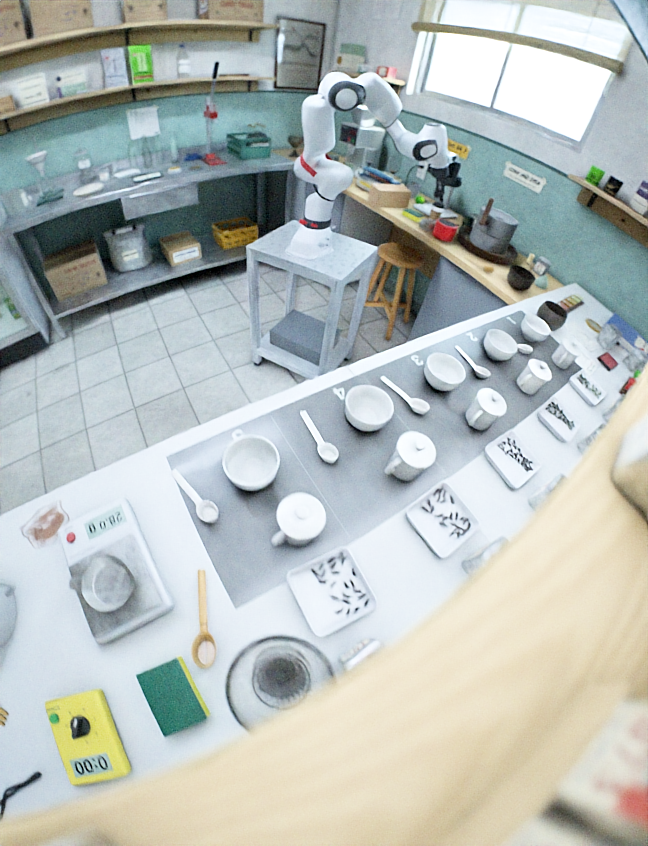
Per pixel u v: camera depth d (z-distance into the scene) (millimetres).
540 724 101
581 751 75
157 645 407
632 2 101
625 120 734
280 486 582
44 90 1008
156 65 1306
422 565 523
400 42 1288
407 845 71
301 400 696
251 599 468
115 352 1900
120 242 1890
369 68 1450
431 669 118
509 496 613
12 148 1207
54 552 456
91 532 458
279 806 81
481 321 948
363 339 2170
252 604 464
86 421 1599
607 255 1103
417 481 615
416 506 579
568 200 1135
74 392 1695
